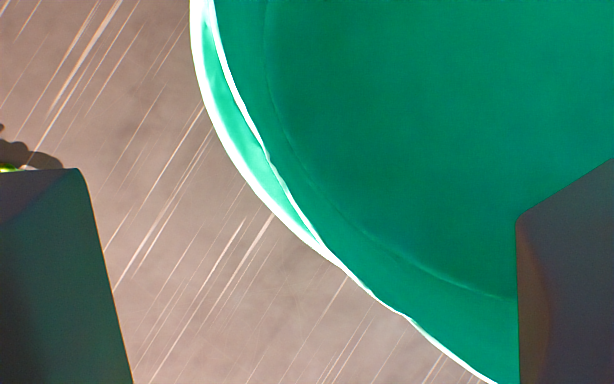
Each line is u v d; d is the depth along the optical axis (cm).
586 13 32.8
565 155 33.0
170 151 32.9
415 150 32.9
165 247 33.0
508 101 32.9
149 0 32.7
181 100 32.8
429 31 32.7
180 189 32.9
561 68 32.9
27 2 32.6
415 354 33.4
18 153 32.7
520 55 32.8
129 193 32.9
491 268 33.2
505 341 26.4
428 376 33.4
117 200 32.9
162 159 32.9
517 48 32.8
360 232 32.1
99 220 32.9
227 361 33.2
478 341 24.5
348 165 32.9
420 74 32.7
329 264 33.2
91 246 11.9
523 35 32.8
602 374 6.1
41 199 10.3
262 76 30.8
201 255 33.0
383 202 33.0
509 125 32.9
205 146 32.9
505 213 33.1
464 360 21.1
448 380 33.4
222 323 33.1
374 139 32.8
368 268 24.2
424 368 33.4
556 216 8.8
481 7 32.7
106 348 12.1
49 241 10.4
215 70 28.8
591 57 32.9
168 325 33.0
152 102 32.8
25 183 10.9
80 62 32.7
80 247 11.5
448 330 23.7
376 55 32.7
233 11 24.0
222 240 33.0
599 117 33.0
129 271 32.9
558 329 6.6
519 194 33.1
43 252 10.2
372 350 33.3
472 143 32.9
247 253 33.1
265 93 30.6
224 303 33.1
